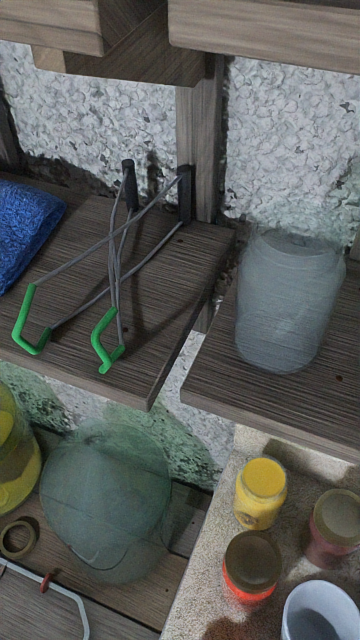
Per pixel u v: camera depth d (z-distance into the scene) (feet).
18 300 1.595
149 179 1.909
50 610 3.278
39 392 3.801
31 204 1.738
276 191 1.729
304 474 2.792
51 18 0.665
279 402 1.344
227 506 2.708
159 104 1.656
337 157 1.546
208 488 3.779
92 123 1.823
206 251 1.726
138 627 3.209
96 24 0.648
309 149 1.565
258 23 0.633
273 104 1.506
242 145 1.647
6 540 3.562
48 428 4.212
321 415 1.317
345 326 1.506
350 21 0.593
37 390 3.786
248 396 1.358
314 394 1.358
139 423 3.489
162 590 3.342
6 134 1.946
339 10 0.591
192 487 3.887
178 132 1.605
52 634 3.192
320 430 1.290
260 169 1.688
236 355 1.445
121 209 1.881
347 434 1.282
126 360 1.440
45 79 1.761
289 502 2.716
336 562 2.338
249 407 1.336
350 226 1.716
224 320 1.529
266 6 0.616
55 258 1.716
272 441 2.666
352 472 2.575
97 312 1.558
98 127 1.826
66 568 3.438
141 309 1.562
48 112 1.861
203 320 2.256
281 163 1.639
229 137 1.645
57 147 1.974
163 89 1.613
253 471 2.433
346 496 2.307
